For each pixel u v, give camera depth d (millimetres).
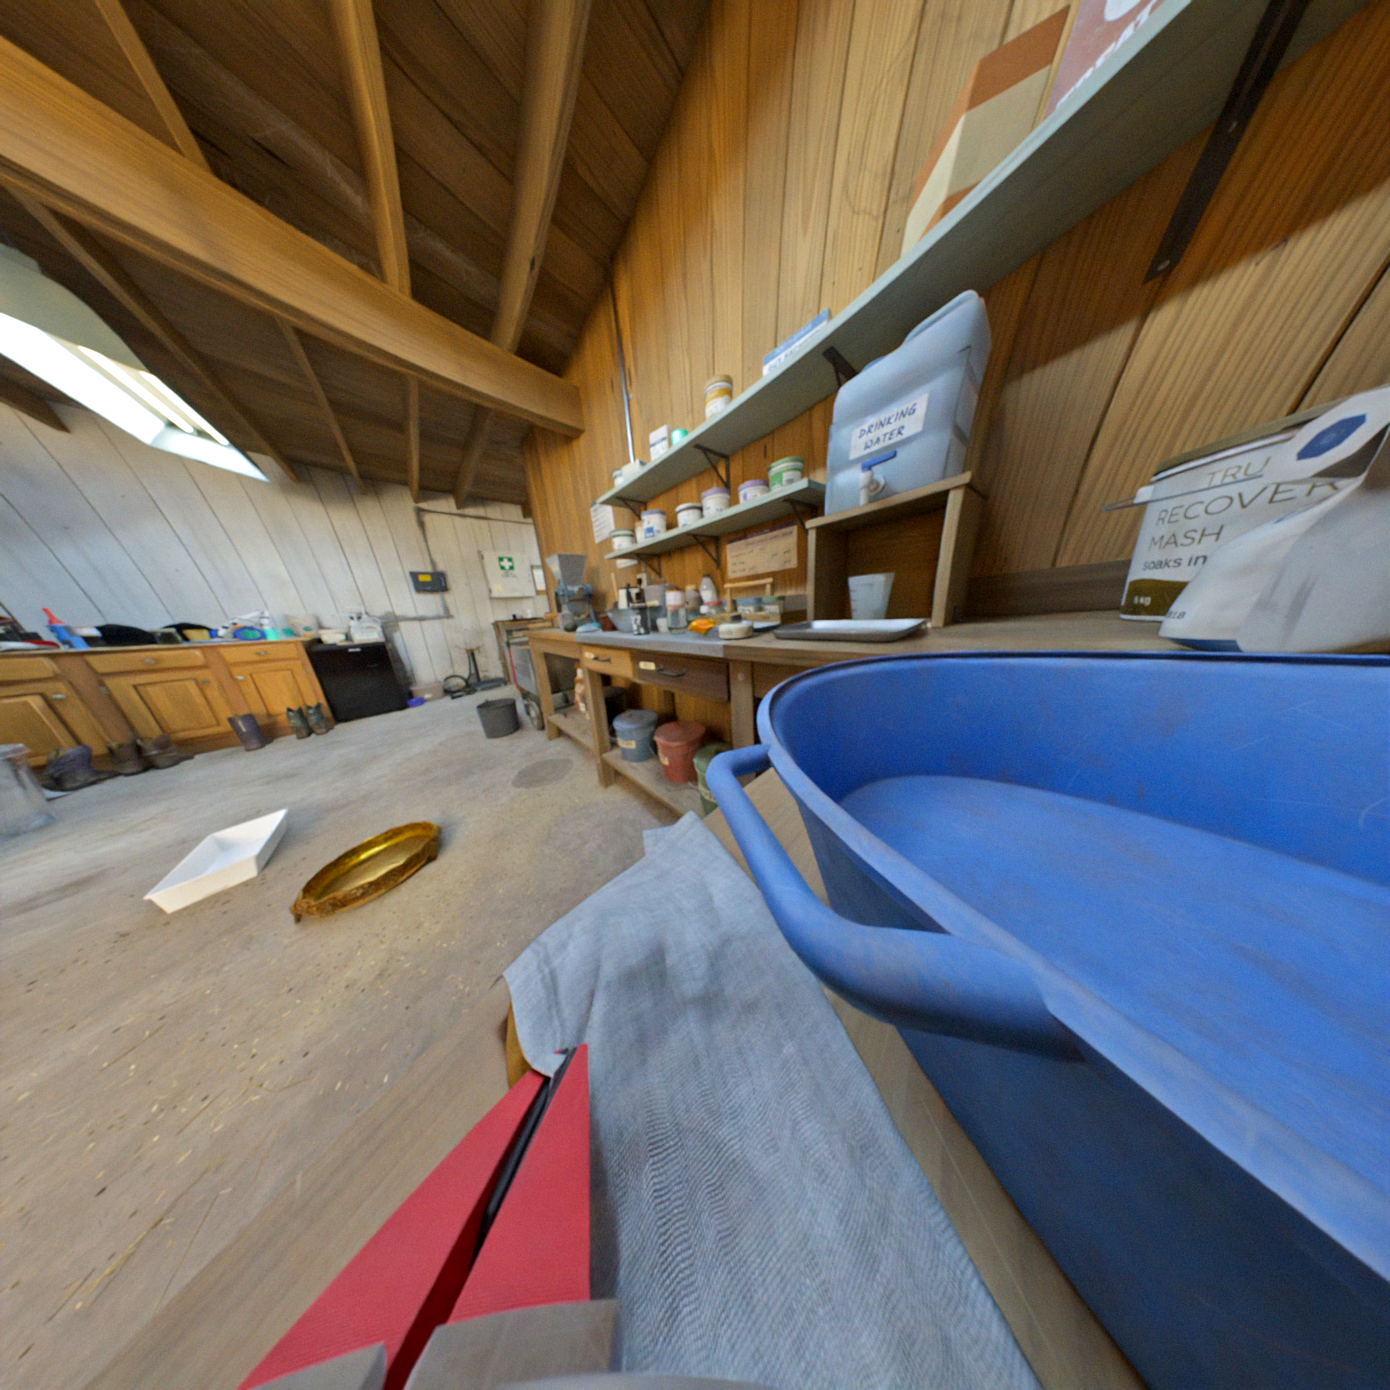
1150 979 144
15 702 2494
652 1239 89
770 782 275
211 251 1297
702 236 1232
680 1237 90
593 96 1234
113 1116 836
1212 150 629
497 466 3377
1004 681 250
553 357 2065
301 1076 795
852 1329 87
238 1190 696
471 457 2917
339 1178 118
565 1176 66
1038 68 631
